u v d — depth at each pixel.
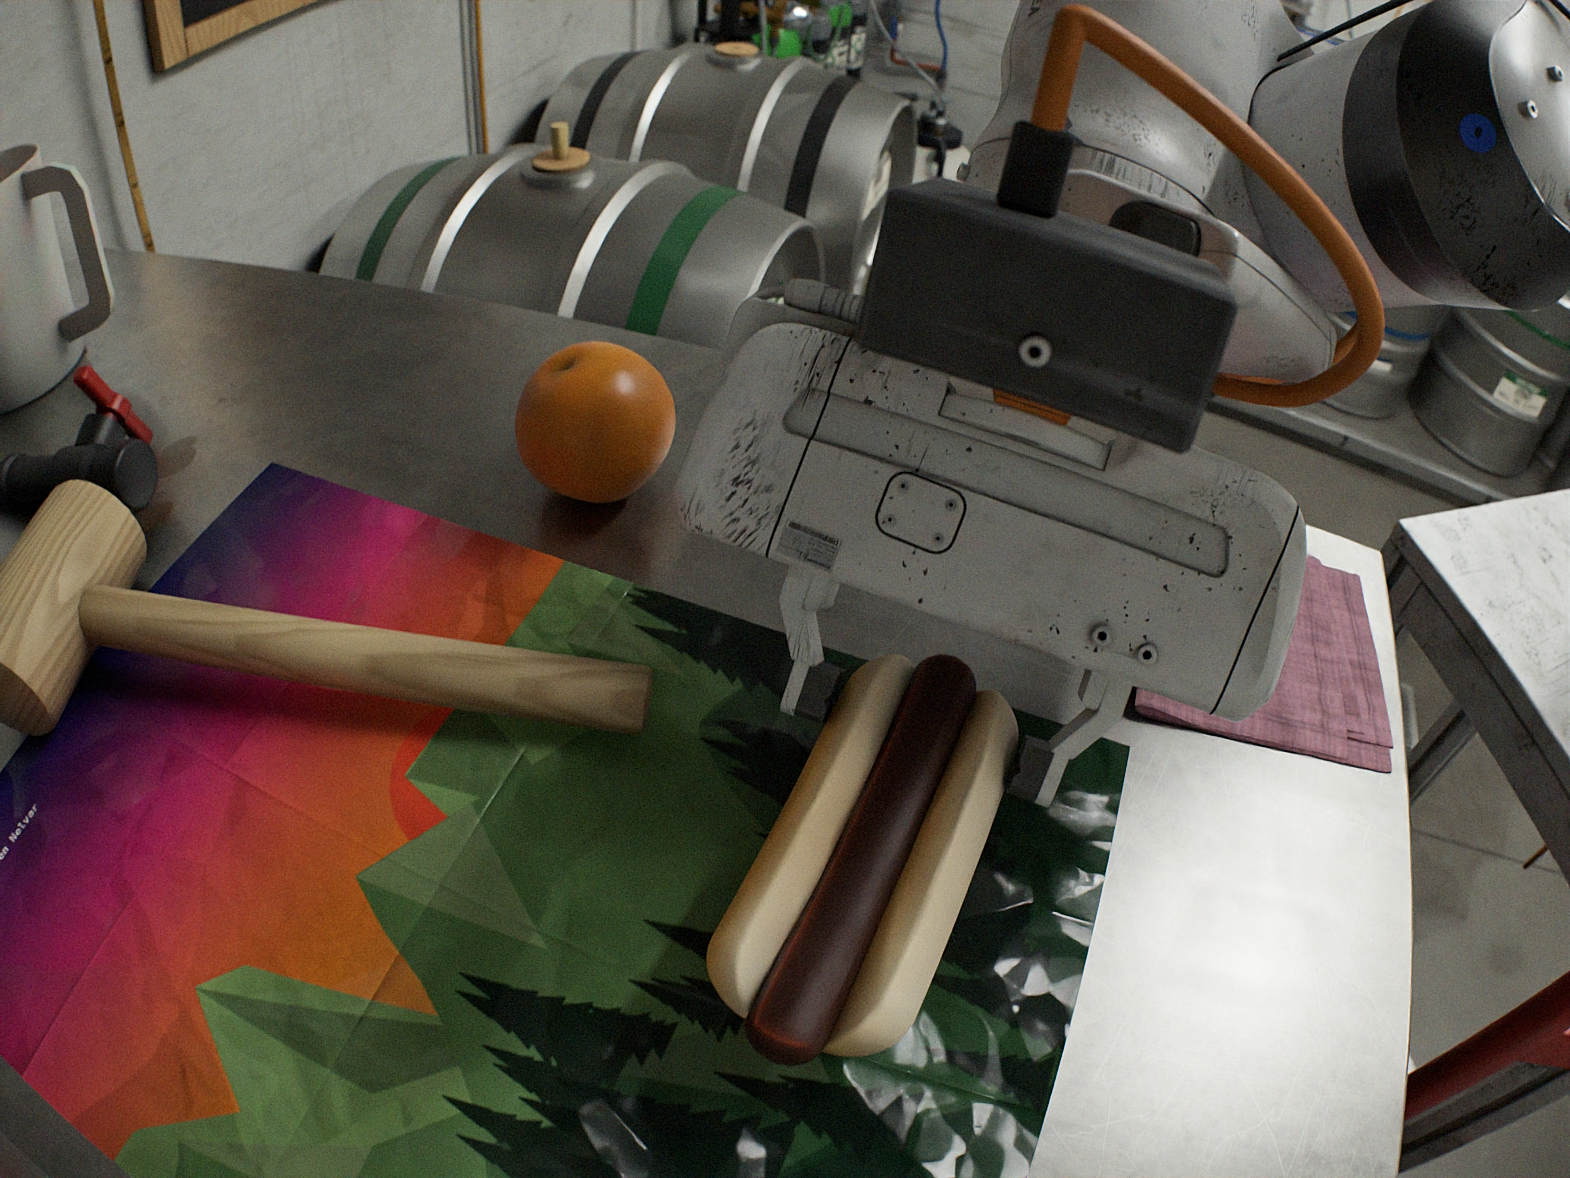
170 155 0.703
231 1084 0.248
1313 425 2.025
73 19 0.519
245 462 0.443
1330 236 0.170
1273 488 0.263
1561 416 1.975
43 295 0.448
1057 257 0.159
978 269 0.165
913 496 0.296
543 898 0.308
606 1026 0.280
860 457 0.299
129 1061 0.245
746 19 1.580
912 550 0.296
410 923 0.296
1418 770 0.932
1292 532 0.264
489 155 0.927
